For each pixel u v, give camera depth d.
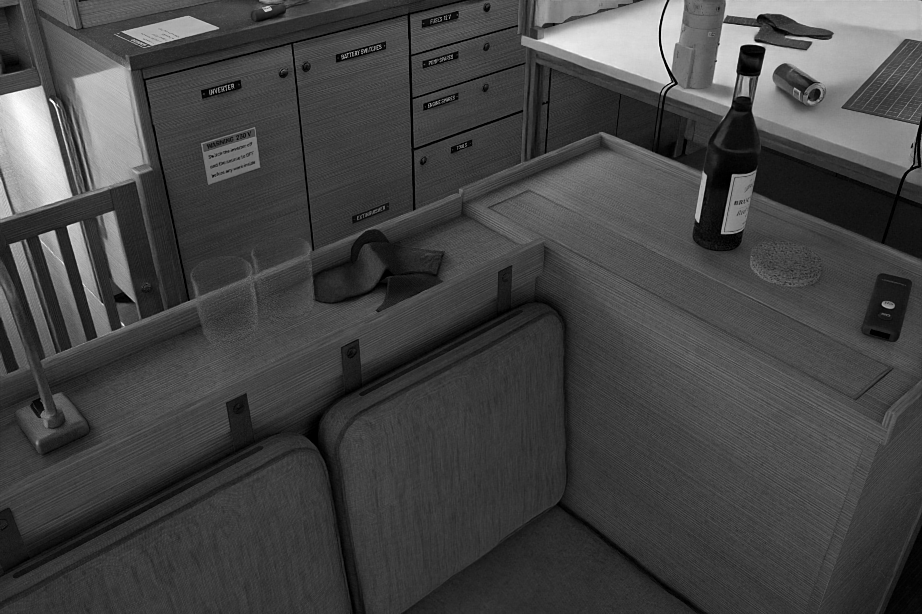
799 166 3.183
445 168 2.885
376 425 1.162
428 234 1.438
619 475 1.444
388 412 1.173
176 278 2.386
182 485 1.048
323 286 1.300
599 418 1.428
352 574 1.264
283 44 2.297
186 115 2.201
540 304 1.360
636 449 1.387
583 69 2.342
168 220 2.294
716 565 1.348
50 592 0.938
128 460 1.010
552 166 1.598
